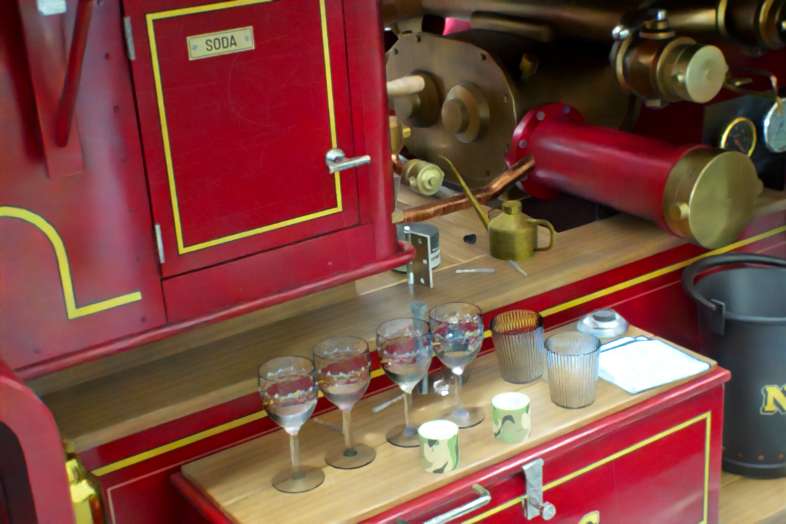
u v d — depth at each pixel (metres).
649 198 2.032
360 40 1.606
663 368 1.758
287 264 1.636
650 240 2.070
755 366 1.937
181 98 1.482
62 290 1.461
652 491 1.760
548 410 1.676
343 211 1.664
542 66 2.356
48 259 1.441
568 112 2.309
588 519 1.694
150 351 1.741
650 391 1.714
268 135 1.565
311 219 1.638
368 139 1.657
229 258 1.582
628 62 2.049
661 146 2.060
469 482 1.540
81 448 1.543
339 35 1.585
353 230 1.683
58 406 1.622
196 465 1.596
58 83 1.343
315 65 1.577
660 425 1.729
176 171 1.505
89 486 1.413
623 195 2.086
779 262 2.080
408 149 2.628
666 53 2.000
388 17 2.782
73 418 1.587
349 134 1.636
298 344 1.761
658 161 2.028
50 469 1.180
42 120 1.345
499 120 2.329
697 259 2.152
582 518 1.686
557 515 1.655
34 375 1.460
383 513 1.485
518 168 2.253
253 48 1.518
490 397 1.723
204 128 1.511
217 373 1.687
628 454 1.706
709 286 2.071
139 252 1.506
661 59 1.999
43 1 1.106
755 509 1.949
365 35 1.610
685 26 2.201
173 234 1.526
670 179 1.984
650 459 1.737
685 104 2.492
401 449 1.601
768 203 2.211
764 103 2.158
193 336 1.775
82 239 1.459
